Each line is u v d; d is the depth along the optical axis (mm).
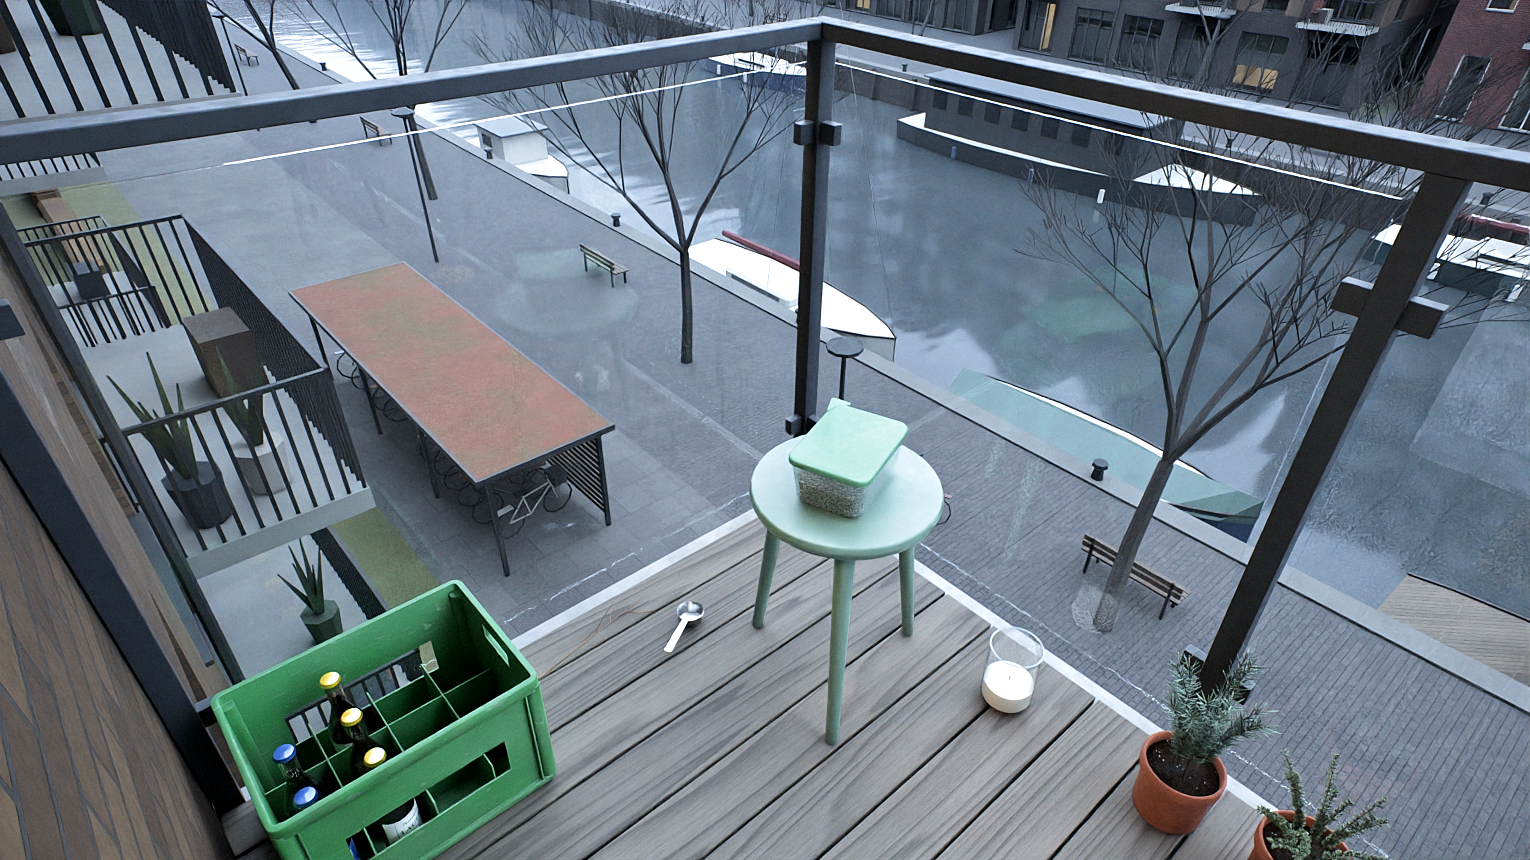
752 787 1546
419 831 1384
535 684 1405
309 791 1267
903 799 1533
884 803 1526
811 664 1774
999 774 1577
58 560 1127
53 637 840
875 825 1492
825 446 1449
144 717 1194
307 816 1212
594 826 1484
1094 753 1617
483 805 1459
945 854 1453
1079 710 1694
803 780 1559
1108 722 1673
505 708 1380
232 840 1462
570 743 1615
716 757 1595
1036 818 1509
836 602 1468
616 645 1807
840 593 1456
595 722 1653
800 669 1763
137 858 734
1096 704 1707
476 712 1346
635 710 1676
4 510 925
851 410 1540
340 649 1475
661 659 1779
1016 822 1502
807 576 1982
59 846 538
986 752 1613
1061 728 1660
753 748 1611
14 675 630
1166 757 1493
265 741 1459
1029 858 1451
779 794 1541
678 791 1551
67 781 630
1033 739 1638
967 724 1669
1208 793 1441
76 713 773
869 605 1911
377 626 1504
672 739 1624
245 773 1259
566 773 1564
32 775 554
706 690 1717
